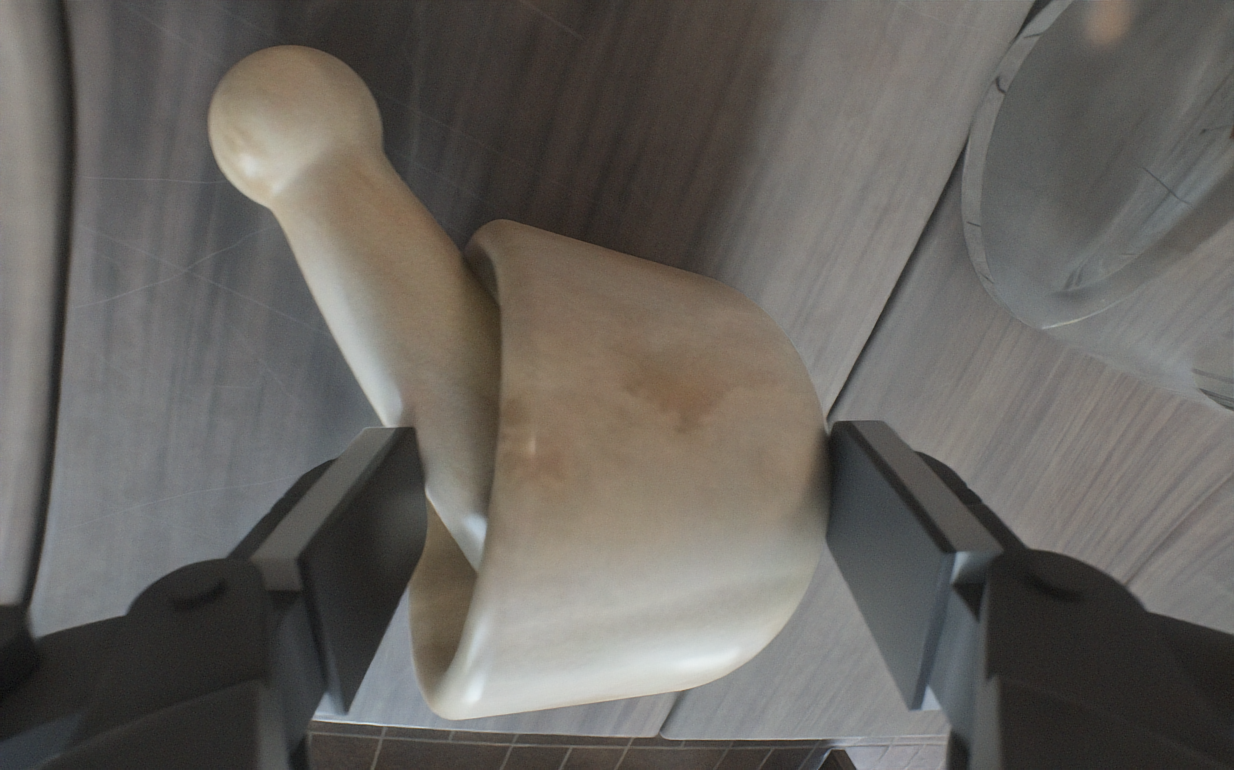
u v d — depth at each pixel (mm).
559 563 75
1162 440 220
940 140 151
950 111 149
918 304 169
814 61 136
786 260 155
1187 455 226
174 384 133
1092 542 235
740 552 86
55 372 129
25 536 140
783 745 1570
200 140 116
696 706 216
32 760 54
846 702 237
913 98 145
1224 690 54
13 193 113
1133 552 245
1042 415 199
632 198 139
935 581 67
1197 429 221
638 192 139
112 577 147
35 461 133
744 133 139
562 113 129
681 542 82
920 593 70
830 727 242
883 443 89
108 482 138
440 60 120
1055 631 52
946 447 194
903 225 158
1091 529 232
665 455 81
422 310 100
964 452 197
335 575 73
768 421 90
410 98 122
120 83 109
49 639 62
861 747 1670
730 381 90
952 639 66
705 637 89
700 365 88
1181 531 246
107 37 107
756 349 96
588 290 87
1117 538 238
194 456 140
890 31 137
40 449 133
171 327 128
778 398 92
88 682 56
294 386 139
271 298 130
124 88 110
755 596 89
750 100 137
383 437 95
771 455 89
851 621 217
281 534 71
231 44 111
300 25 112
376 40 116
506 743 1325
